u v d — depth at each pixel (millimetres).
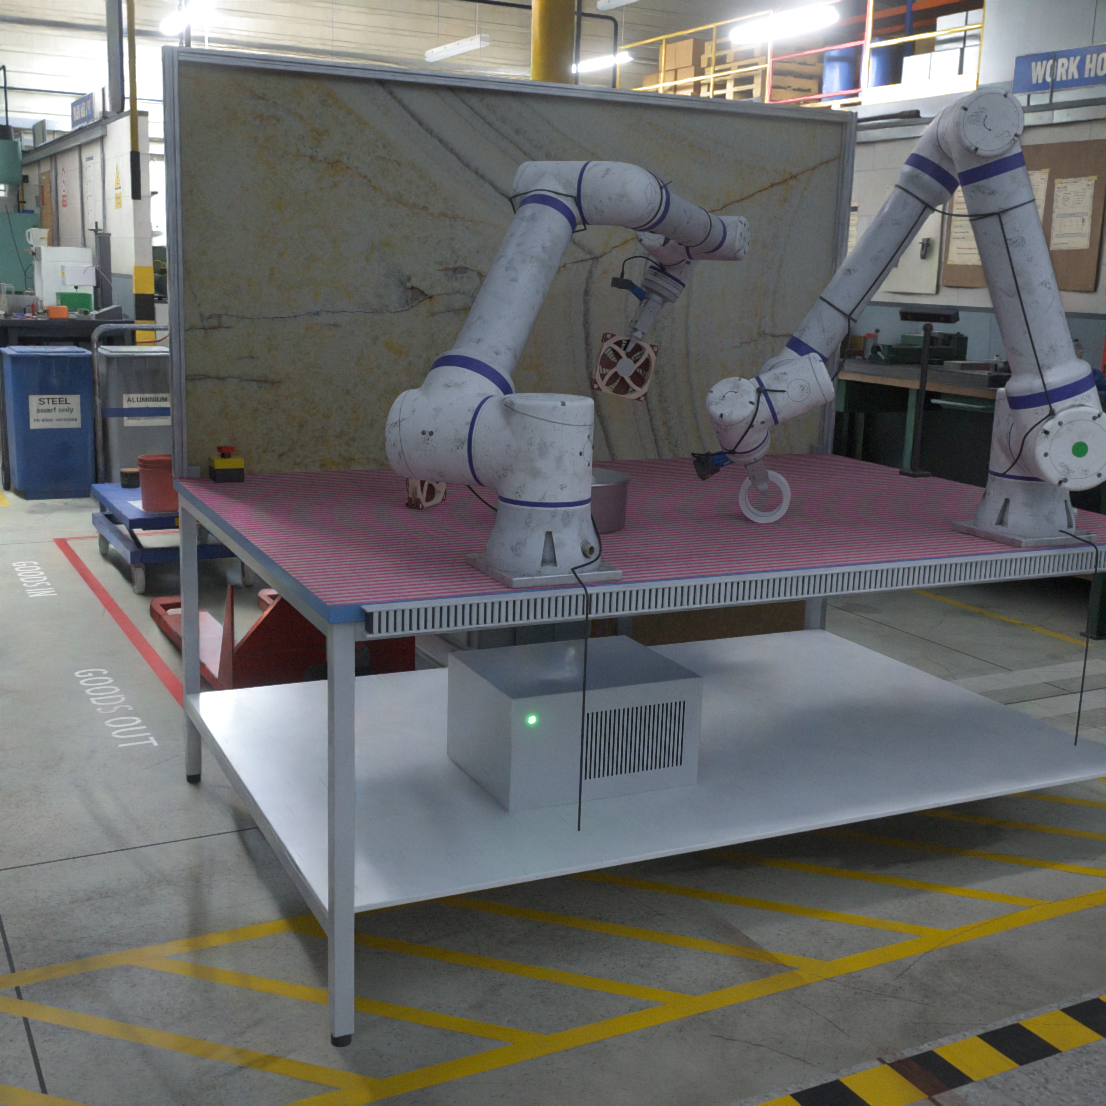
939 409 6329
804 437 3969
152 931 2594
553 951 2568
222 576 5477
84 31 14354
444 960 2521
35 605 4938
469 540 2579
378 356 3363
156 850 2947
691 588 2303
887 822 3226
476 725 2758
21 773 3354
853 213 7004
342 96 3198
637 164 3563
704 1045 2273
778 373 2549
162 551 5103
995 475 2756
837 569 2444
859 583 2462
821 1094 2147
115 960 2483
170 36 14650
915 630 4988
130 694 3980
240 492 3021
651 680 2728
